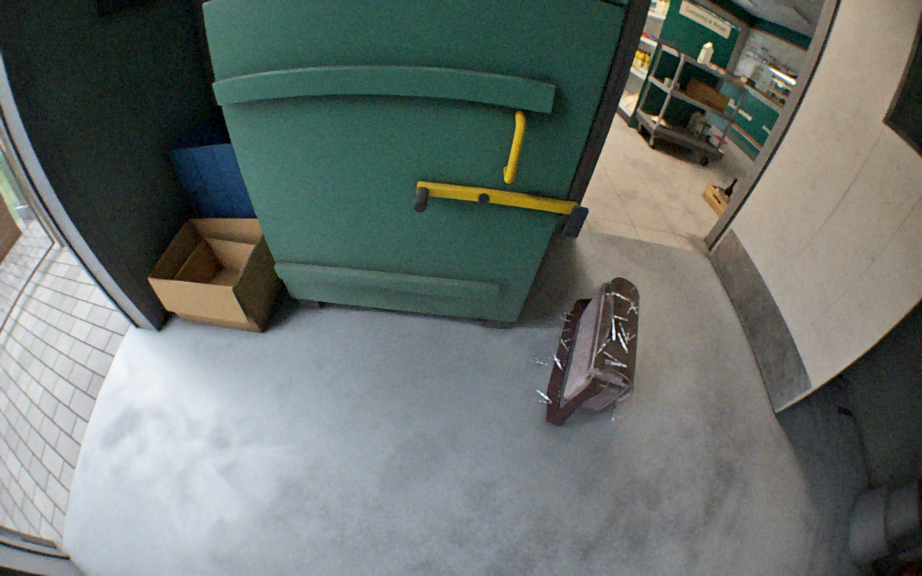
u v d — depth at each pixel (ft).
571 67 1.490
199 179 2.908
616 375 2.545
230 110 1.663
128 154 2.103
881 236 1.523
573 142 1.856
